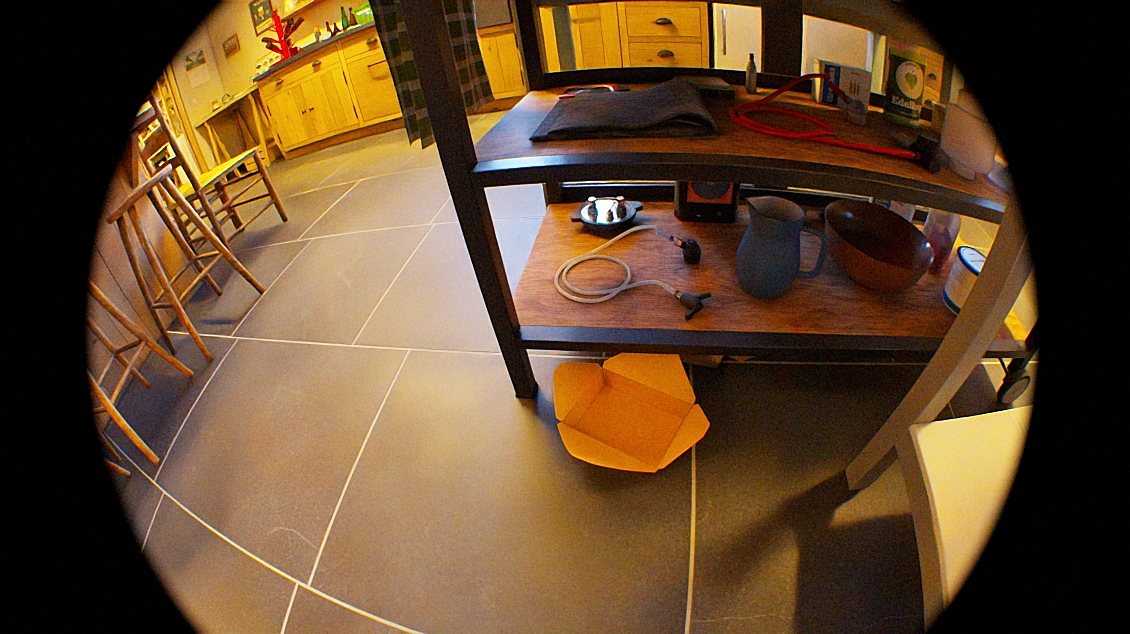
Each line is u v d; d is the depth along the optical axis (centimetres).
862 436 61.6
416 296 109.1
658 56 206.7
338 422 80.6
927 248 57.4
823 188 39.6
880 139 47.9
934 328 55.6
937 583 24.8
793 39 64.8
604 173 44.4
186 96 238.2
